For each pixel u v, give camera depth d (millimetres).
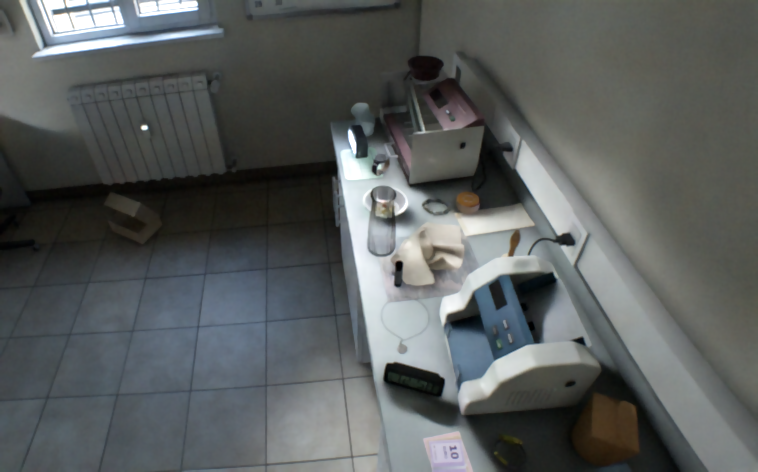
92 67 2456
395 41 2500
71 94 2444
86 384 1958
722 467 678
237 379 1955
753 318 653
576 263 1058
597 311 1034
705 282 732
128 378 1976
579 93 1062
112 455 1712
